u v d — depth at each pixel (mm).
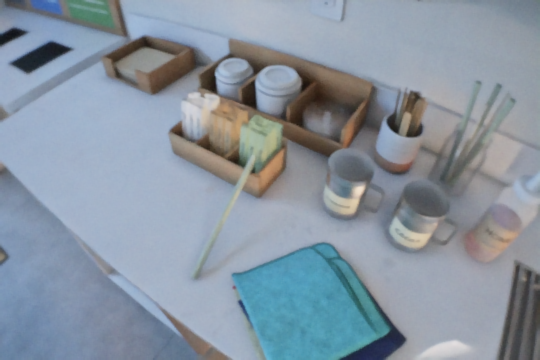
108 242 499
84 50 931
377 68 624
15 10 1273
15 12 1252
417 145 560
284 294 428
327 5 585
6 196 1697
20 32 1119
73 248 1497
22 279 1366
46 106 749
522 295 477
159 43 863
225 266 480
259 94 661
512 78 487
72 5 1023
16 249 1471
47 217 1613
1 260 1412
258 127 528
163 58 831
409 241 475
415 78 592
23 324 1224
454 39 505
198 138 600
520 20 425
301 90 722
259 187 543
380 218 543
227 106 570
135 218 532
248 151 547
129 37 996
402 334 408
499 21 445
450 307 438
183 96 768
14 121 710
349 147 658
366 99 644
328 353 376
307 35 660
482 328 414
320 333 393
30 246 1488
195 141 613
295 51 703
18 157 625
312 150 649
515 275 500
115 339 1225
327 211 543
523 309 461
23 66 953
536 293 478
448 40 512
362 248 504
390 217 544
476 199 573
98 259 1207
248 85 675
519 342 403
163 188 577
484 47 484
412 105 539
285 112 673
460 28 487
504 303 438
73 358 1156
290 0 626
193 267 477
